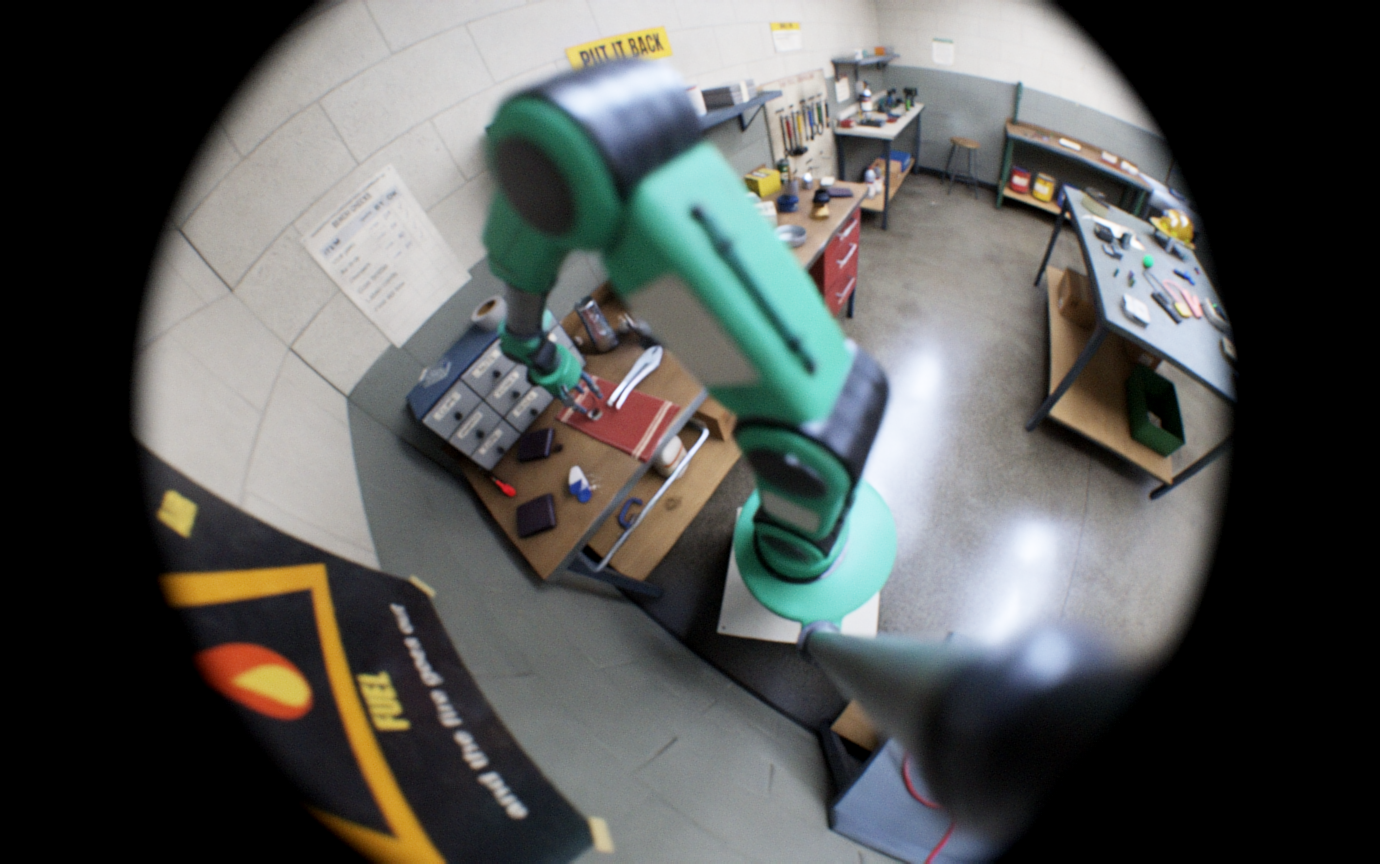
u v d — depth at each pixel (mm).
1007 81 1625
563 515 844
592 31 730
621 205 168
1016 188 2226
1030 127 1804
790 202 1351
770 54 1316
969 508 1299
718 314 200
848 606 565
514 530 854
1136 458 868
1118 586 759
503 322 535
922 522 1348
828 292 1544
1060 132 1595
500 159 156
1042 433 1328
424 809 113
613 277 224
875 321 2065
